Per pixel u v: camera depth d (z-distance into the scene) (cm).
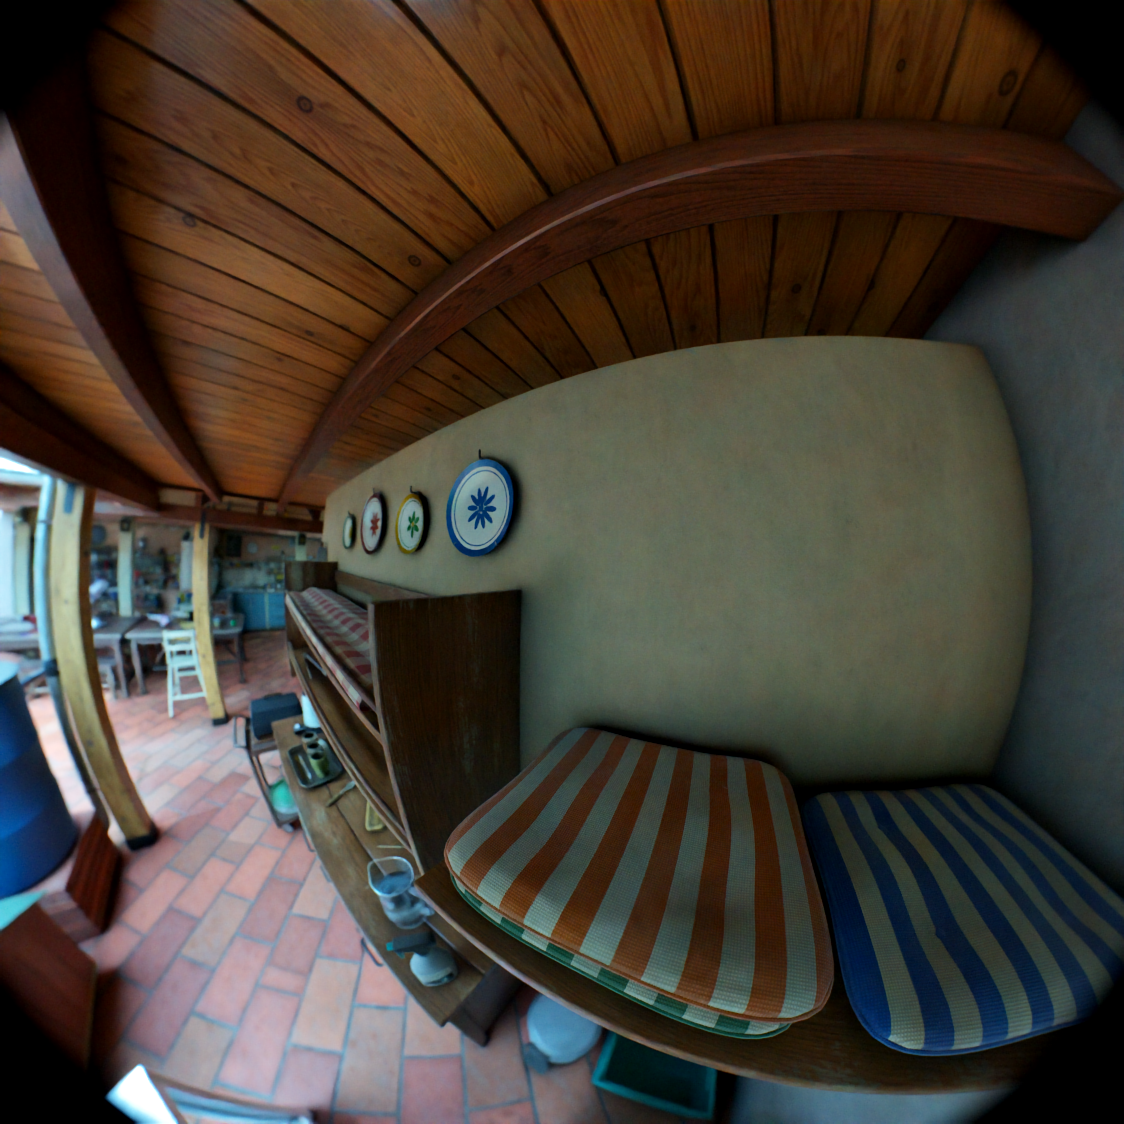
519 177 16.2
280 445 86.9
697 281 31.0
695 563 36.6
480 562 59.1
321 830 43.2
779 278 24.7
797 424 28.8
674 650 37.2
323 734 91.2
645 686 38.9
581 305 40.7
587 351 54.8
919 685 16.3
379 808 33.3
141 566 169.7
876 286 16.3
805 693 26.3
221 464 89.8
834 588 25.8
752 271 25.5
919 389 16.6
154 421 26.6
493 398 75.5
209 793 57.5
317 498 199.9
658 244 25.5
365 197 14.3
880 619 21.5
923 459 17.7
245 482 128.4
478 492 59.9
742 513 33.3
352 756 45.4
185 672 124.9
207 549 131.9
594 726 42.7
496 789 42.6
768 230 17.5
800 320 31.3
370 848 44.4
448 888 14.8
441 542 67.4
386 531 86.5
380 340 41.3
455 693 36.6
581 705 44.3
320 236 17.3
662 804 20.7
